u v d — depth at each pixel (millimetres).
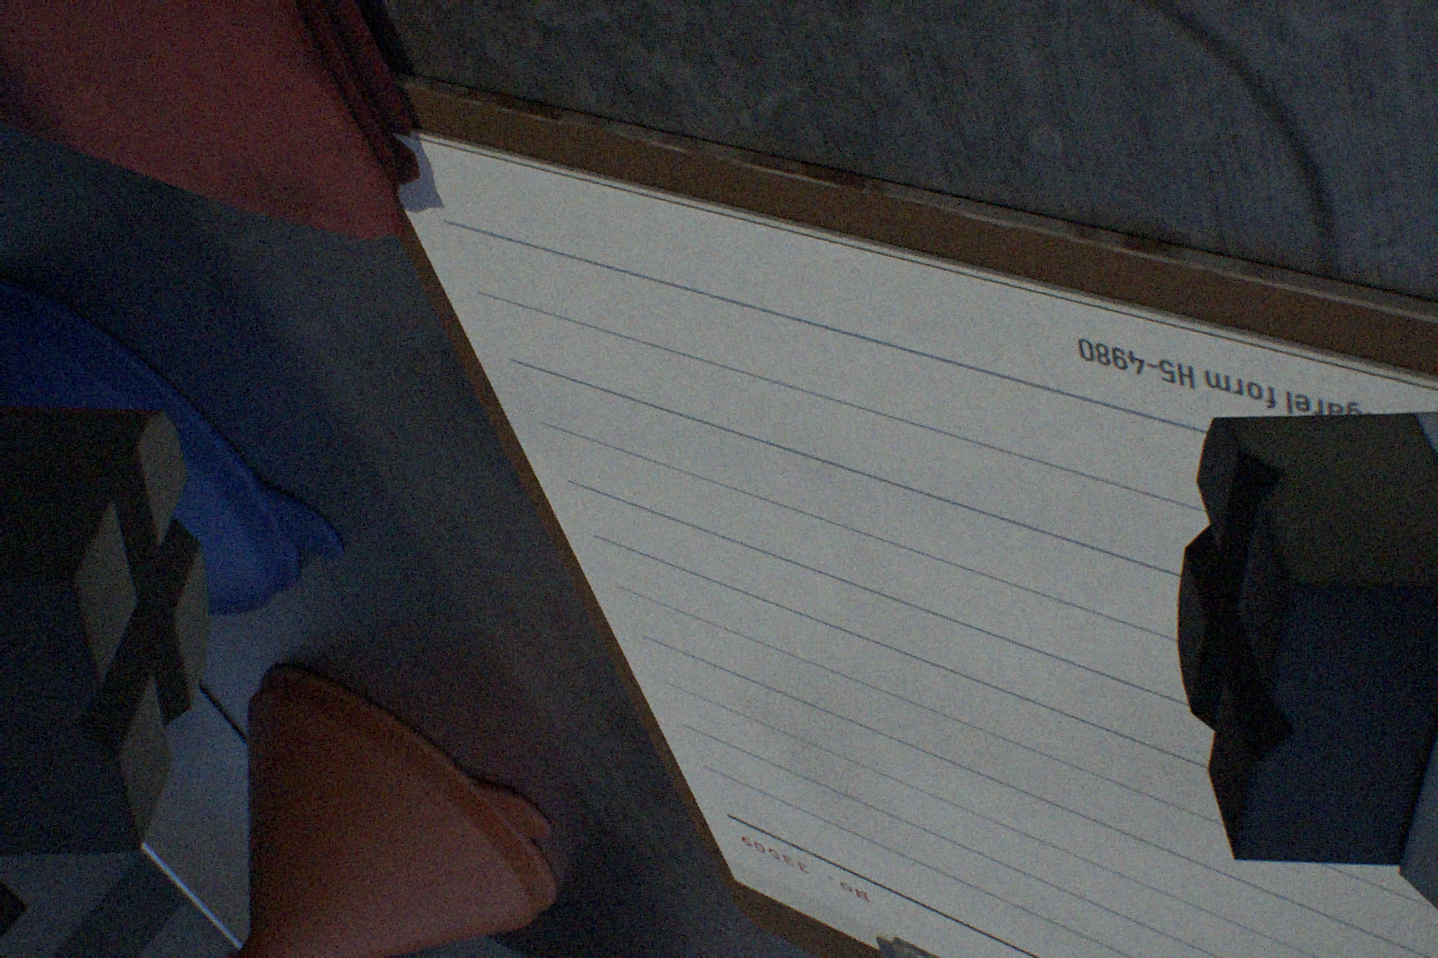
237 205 385
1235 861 376
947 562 356
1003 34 257
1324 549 90
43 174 480
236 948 816
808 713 441
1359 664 90
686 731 493
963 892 466
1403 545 90
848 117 288
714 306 337
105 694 96
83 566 89
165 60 358
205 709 776
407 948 680
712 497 390
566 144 330
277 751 666
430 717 628
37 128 418
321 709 655
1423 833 95
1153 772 369
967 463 328
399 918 662
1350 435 97
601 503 422
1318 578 88
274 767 667
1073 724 373
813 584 393
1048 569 338
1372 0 221
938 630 377
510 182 346
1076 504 318
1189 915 405
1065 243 275
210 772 784
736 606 421
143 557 100
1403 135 232
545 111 329
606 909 674
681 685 472
